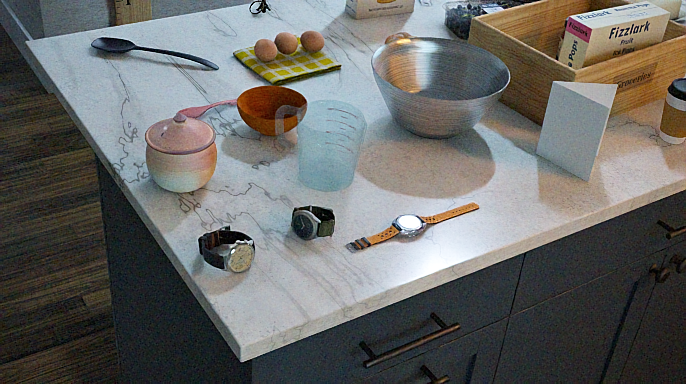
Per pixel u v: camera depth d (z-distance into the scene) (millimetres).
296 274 1153
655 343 1820
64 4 3200
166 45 1703
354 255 1195
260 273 1149
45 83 3354
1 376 2144
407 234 1231
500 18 1641
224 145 1410
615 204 1349
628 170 1435
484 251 1224
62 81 1550
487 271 1294
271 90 1482
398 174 1375
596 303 1568
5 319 2310
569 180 1396
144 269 1454
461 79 1553
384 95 1434
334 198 1306
